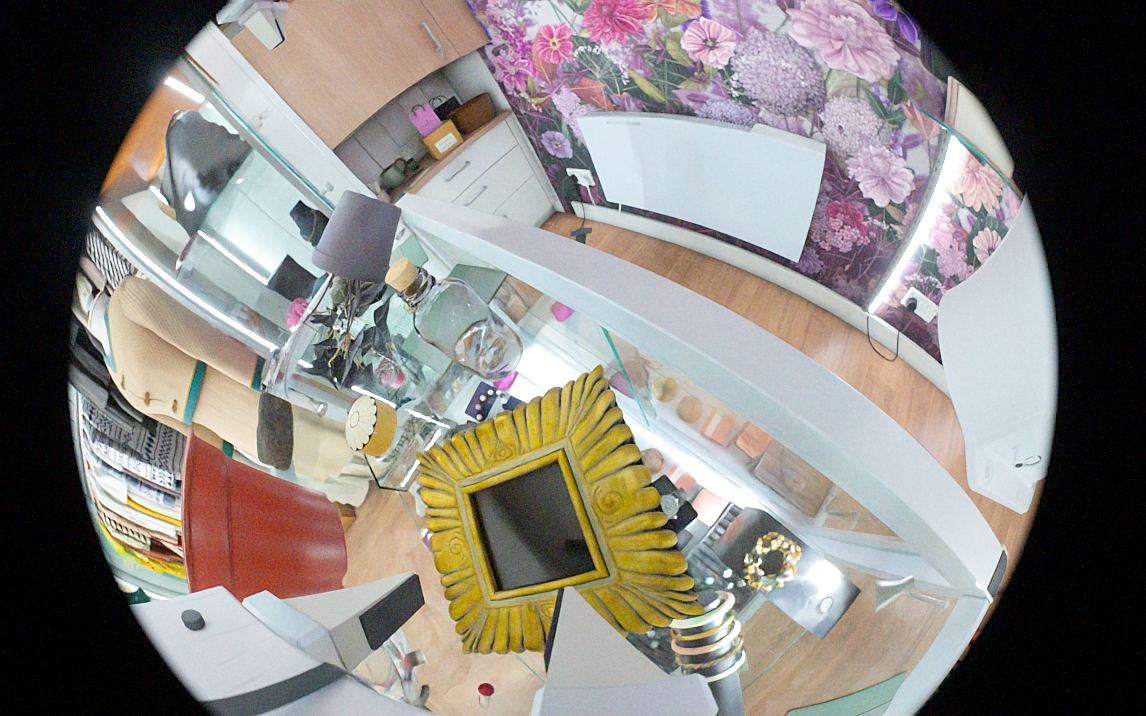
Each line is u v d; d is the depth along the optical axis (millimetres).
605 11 437
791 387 132
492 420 173
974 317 52
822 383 125
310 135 513
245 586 86
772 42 287
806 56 258
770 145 524
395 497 1299
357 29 357
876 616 372
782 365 138
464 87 1025
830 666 366
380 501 1325
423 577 1071
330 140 580
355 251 218
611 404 157
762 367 143
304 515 171
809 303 947
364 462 1289
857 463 102
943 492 61
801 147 454
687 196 907
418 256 320
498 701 711
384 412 217
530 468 152
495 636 117
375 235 226
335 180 671
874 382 728
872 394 719
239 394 443
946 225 250
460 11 523
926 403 574
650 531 119
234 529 98
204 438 413
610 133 849
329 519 195
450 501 161
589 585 119
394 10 378
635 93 704
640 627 98
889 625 309
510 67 811
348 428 208
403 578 74
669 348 188
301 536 155
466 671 813
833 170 483
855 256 633
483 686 110
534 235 253
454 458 171
